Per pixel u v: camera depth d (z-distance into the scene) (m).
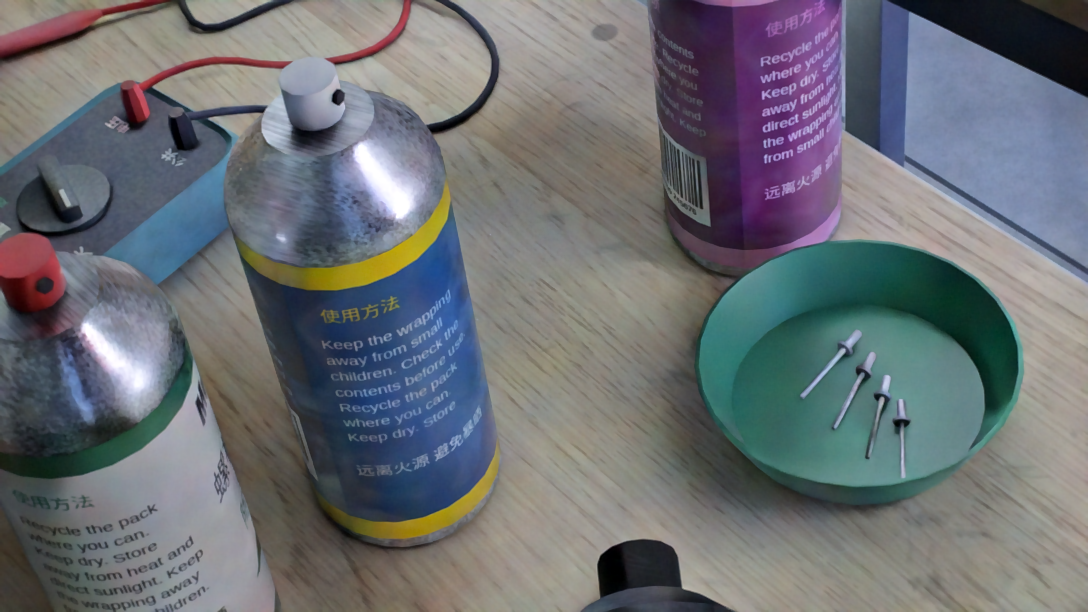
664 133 0.731
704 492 0.697
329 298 0.599
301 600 0.684
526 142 0.822
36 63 0.886
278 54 0.874
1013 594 0.658
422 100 0.846
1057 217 1.936
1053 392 0.711
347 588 0.685
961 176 1.985
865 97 1.632
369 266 0.592
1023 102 2.045
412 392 0.636
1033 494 0.683
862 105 1.641
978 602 0.657
